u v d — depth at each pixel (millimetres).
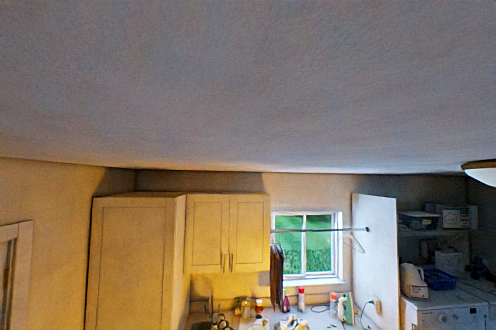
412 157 628
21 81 160
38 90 176
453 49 112
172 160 891
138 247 1418
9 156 827
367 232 2014
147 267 1419
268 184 2187
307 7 86
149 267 1421
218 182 2118
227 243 1784
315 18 92
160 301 1418
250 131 316
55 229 1118
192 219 1756
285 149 503
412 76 142
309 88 163
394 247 1673
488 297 1645
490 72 135
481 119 237
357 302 2148
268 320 1898
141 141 423
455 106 197
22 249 932
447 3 83
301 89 165
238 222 1814
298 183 2232
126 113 236
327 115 231
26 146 526
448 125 264
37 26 100
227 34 104
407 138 349
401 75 141
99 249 1378
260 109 215
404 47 111
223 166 1288
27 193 962
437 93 169
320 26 97
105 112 234
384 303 1768
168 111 227
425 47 111
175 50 117
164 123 278
